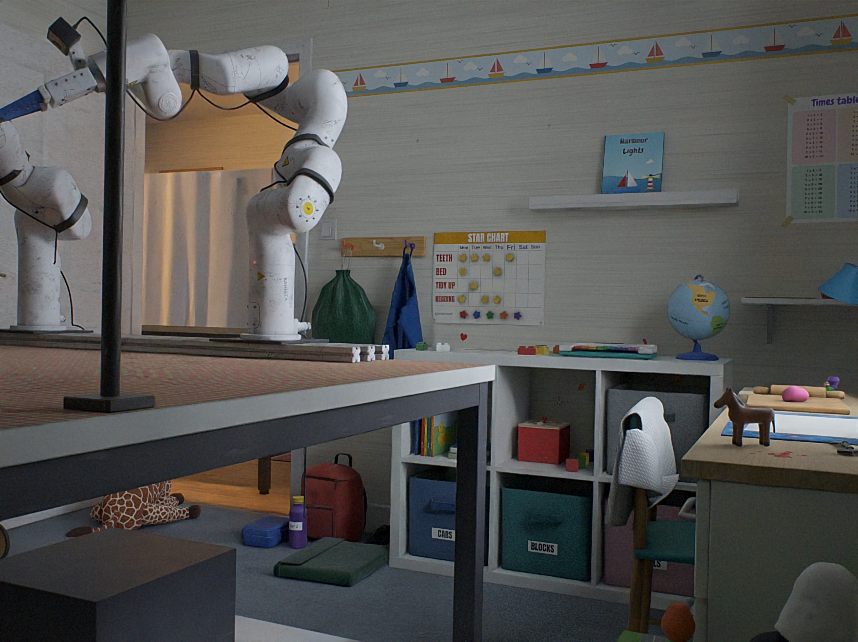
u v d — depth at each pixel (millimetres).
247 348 1732
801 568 1092
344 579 2790
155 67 1606
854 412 1787
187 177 4321
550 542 2838
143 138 4139
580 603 2696
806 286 2848
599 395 2735
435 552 3008
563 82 3183
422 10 3416
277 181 1744
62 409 804
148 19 3984
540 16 3219
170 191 4361
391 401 1298
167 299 4363
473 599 1638
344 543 3143
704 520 1146
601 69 3125
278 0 3693
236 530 3489
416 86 3427
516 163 3257
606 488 2857
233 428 949
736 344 2937
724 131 2953
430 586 2830
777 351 2884
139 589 1346
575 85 3165
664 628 1081
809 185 2843
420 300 3421
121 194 818
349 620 2502
